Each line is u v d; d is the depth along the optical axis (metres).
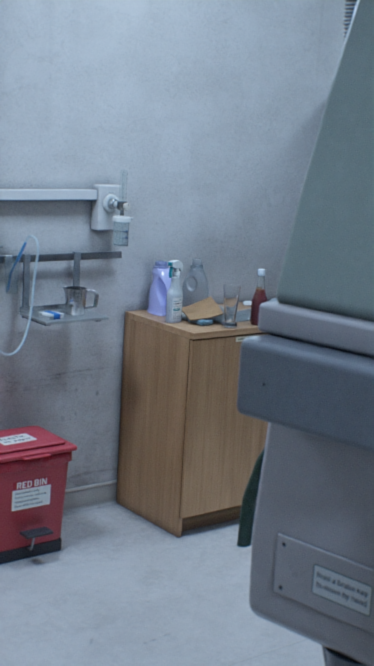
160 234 4.914
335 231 1.637
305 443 1.727
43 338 4.650
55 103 4.465
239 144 5.087
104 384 4.889
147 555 4.484
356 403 1.519
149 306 4.869
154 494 4.798
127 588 4.168
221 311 4.687
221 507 4.774
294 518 1.740
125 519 4.857
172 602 4.073
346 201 1.635
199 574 4.331
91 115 4.578
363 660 1.684
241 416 4.741
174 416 4.634
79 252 4.606
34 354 4.638
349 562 1.666
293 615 1.761
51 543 4.442
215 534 4.746
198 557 4.493
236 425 4.733
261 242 5.288
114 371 4.908
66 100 4.493
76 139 4.557
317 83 5.306
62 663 3.587
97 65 4.549
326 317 1.606
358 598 1.661
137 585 4.199
